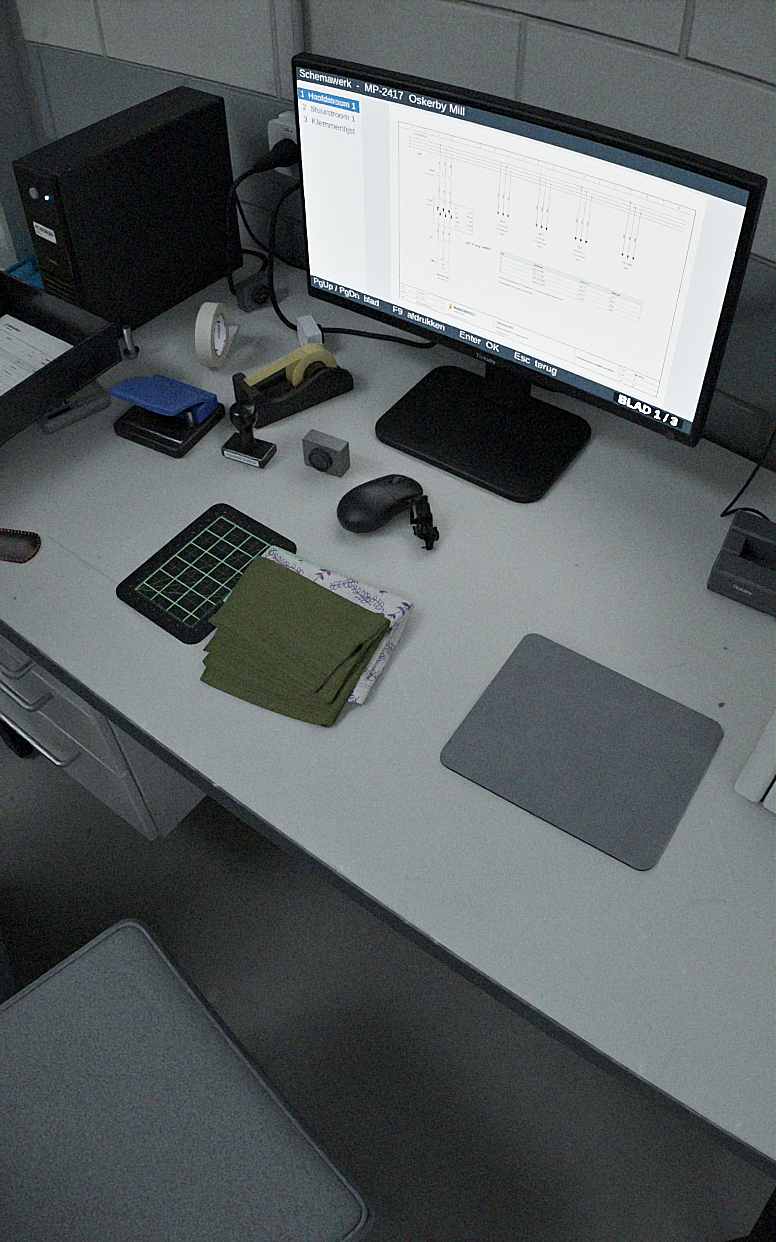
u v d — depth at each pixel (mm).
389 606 1041
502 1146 1386
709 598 1079
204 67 1354
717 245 874
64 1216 917
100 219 1220
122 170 1202
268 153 1288
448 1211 1326
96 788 1471
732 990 808
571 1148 1382
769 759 850
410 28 1111
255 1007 1519
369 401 1284
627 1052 777
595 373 1067
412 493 1139
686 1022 791
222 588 1081
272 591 1048
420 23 1098
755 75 905
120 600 1074
